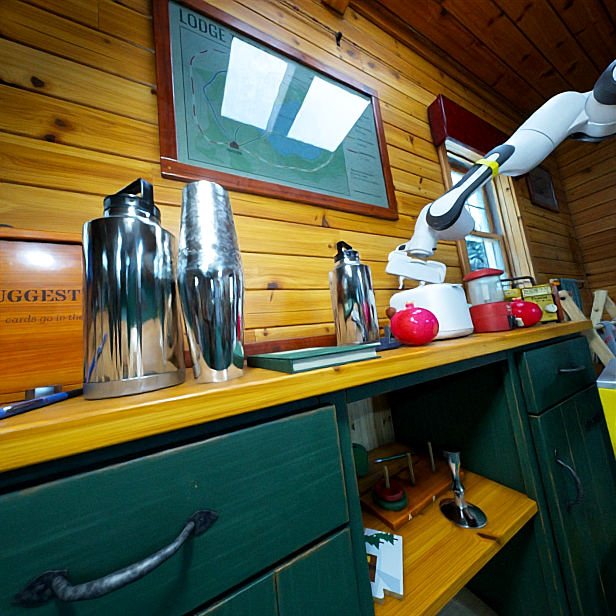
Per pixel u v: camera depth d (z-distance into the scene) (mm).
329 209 936
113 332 258
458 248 1299
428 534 470
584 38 1536
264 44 900
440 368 441
